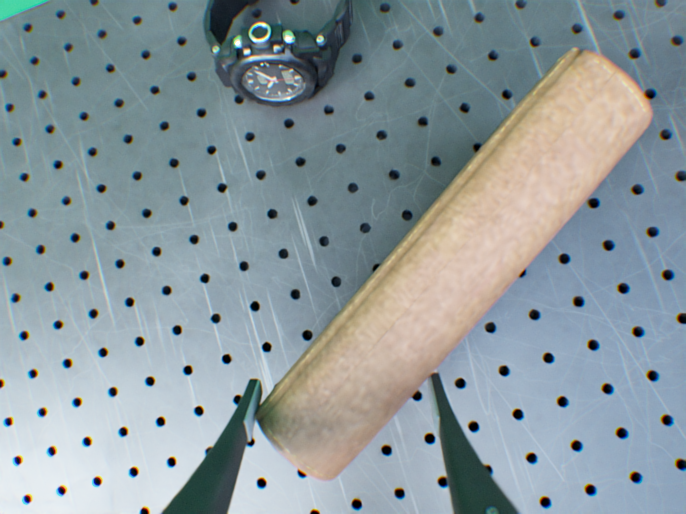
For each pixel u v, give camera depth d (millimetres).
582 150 165
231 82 255
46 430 290
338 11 249
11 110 313
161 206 291
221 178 287
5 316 298
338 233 277
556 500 254
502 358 262
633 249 258
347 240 276
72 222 297
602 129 165
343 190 278
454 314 168
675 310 253
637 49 264
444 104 275
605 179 262
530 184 165
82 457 286
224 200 286
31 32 309
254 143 286
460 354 265
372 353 168
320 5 287
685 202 256
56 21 308
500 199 165
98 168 297
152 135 294
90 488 285
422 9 280
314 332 275
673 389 251
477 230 166
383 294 170
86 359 290
